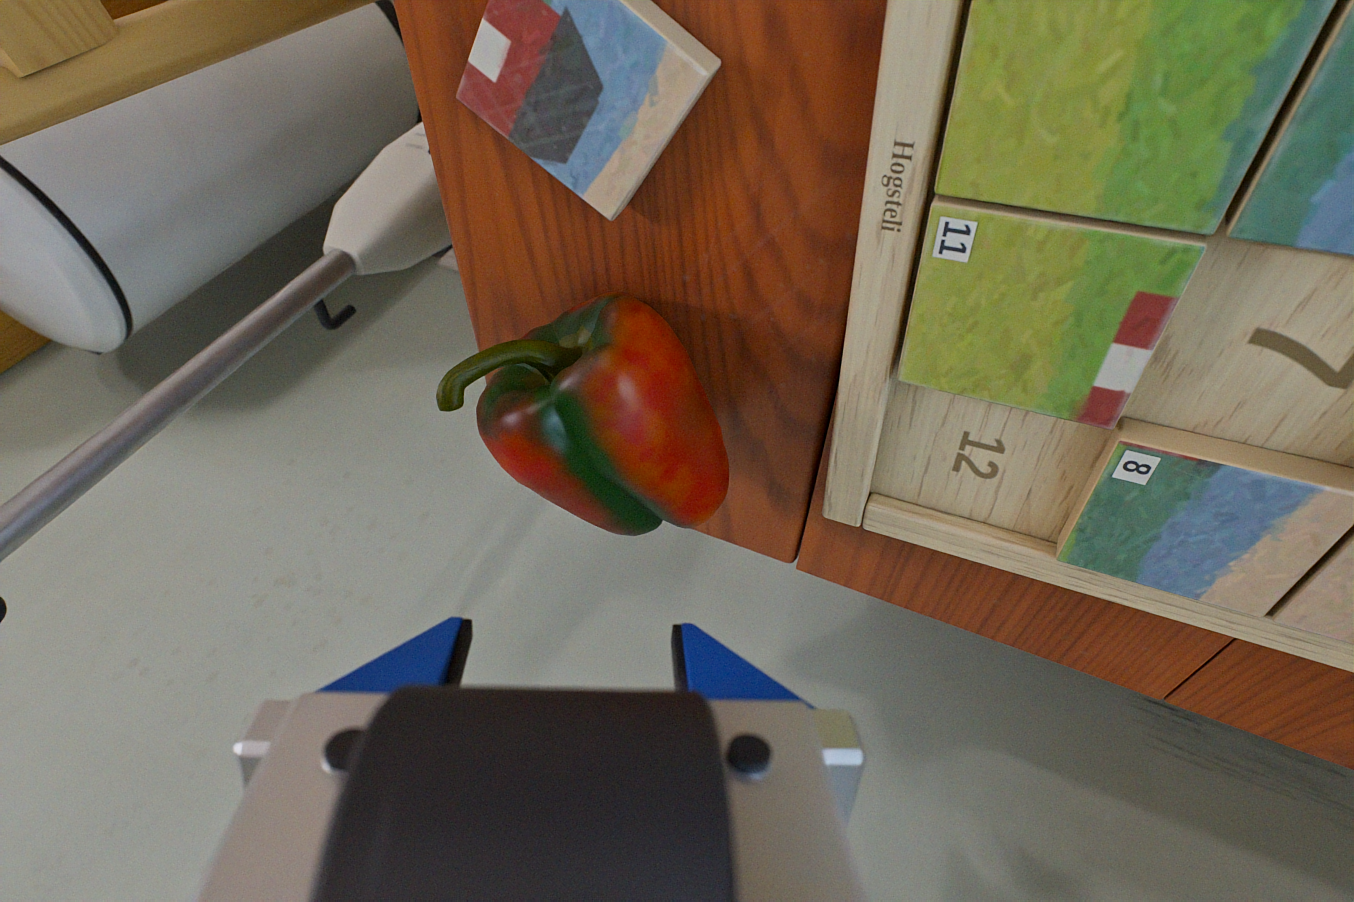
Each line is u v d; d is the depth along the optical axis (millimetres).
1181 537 232
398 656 147
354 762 73
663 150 231
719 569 880
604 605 849
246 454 999
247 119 935
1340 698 273
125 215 827
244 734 122
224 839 86
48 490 471
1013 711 766
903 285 216
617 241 265
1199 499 220
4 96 340
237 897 80
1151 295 186
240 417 1044
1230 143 157
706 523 363
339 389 1082
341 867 65
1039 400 220
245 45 418
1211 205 167
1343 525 207
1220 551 230
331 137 1047
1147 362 199
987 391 225
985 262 198
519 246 287
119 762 731
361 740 76
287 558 889
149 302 896
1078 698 775
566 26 206
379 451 1003
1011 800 708
